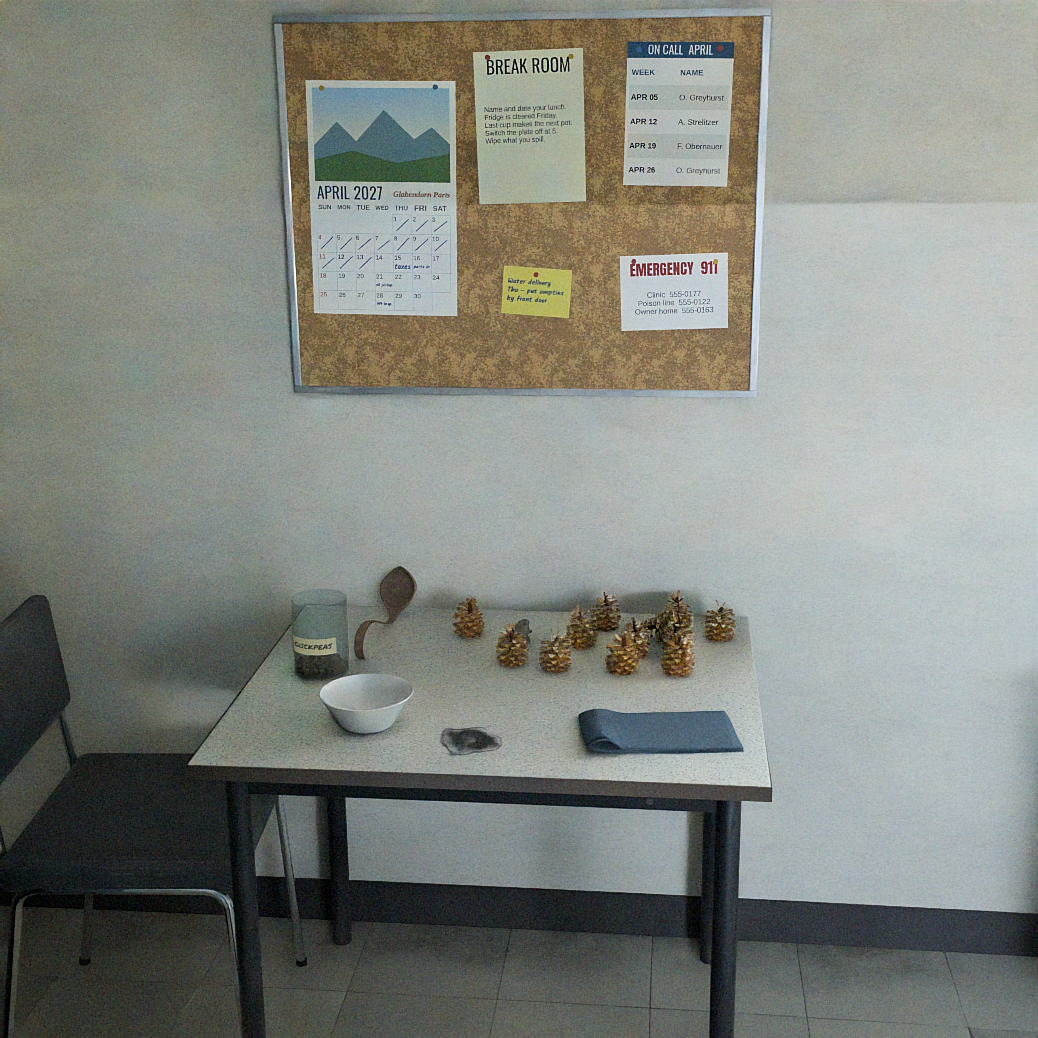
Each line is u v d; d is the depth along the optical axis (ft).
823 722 9.692
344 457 9.531
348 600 9.808
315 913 10.489
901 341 8.948
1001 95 8.502
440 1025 9.293
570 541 9.528
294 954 10.082
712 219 8.821
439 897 10.347
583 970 9.859
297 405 9.466
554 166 8.830
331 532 9.685
